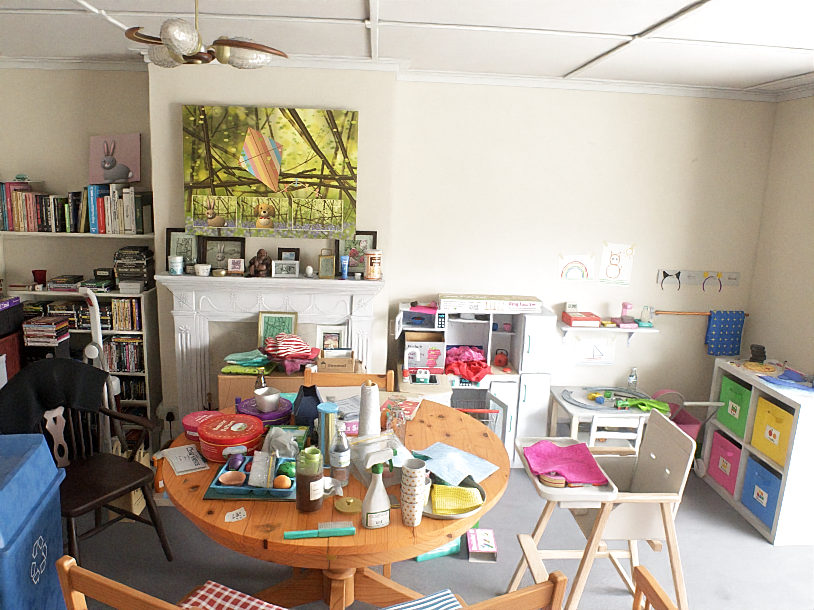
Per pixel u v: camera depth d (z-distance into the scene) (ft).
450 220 12.174
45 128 11.436
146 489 8.592
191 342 11.199
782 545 9.778
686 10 6.775
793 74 10.050
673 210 12.341
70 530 7.590
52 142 11.496
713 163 12.176
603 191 12.194
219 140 10.564
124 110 11.441
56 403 8.280
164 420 11.636
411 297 12.465
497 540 9.757
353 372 10.327
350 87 10.626
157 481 10.471
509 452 12.174
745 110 11.982
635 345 12.912
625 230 12.381
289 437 6.977
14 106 11.323
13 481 5.735
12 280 12.008
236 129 10.543
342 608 7.188
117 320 11.406
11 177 11.592
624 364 12.990
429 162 11.917
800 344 11.180
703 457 12.047
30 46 10.078
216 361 11.486
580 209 12.248
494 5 7.052
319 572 7.630
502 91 11.699
